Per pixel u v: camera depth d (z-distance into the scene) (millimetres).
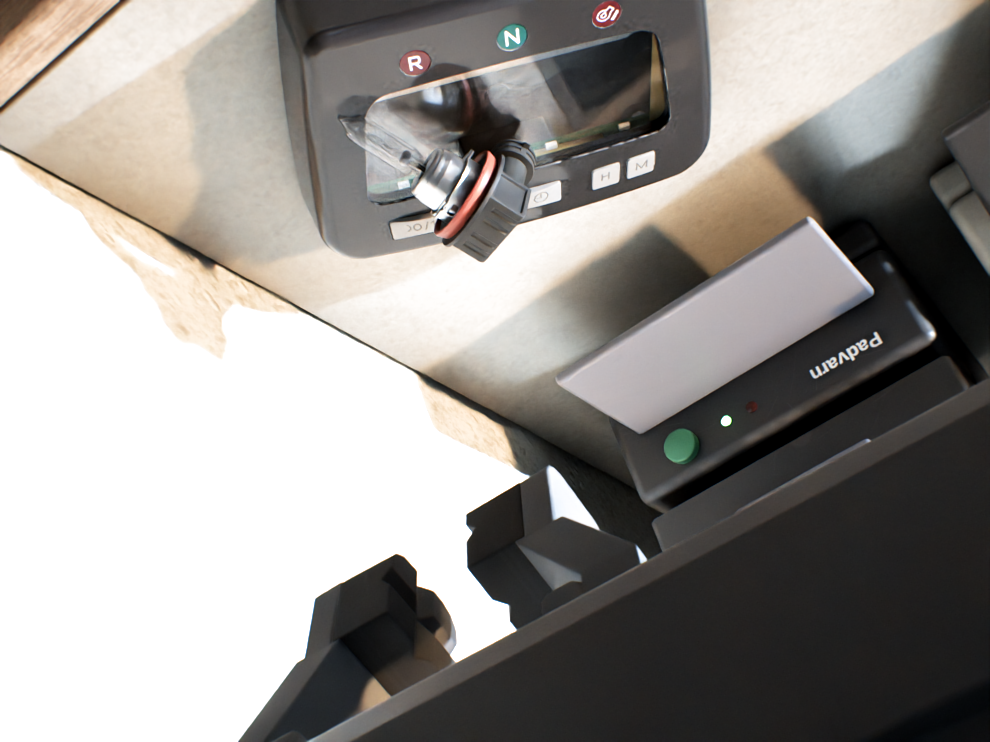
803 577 117
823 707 104
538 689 126
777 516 126
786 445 504
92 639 297
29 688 274
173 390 378
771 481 503
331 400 456
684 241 506
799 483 130
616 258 502
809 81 449
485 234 367
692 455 522
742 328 494
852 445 489
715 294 468
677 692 115
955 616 103
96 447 335
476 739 125
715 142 462
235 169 404
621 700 118
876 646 106
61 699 279
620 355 484
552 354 545
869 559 114
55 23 342
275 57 373
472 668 136
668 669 118
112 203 401
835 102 463
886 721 99
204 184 406
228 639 337
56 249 369
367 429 467
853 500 122
